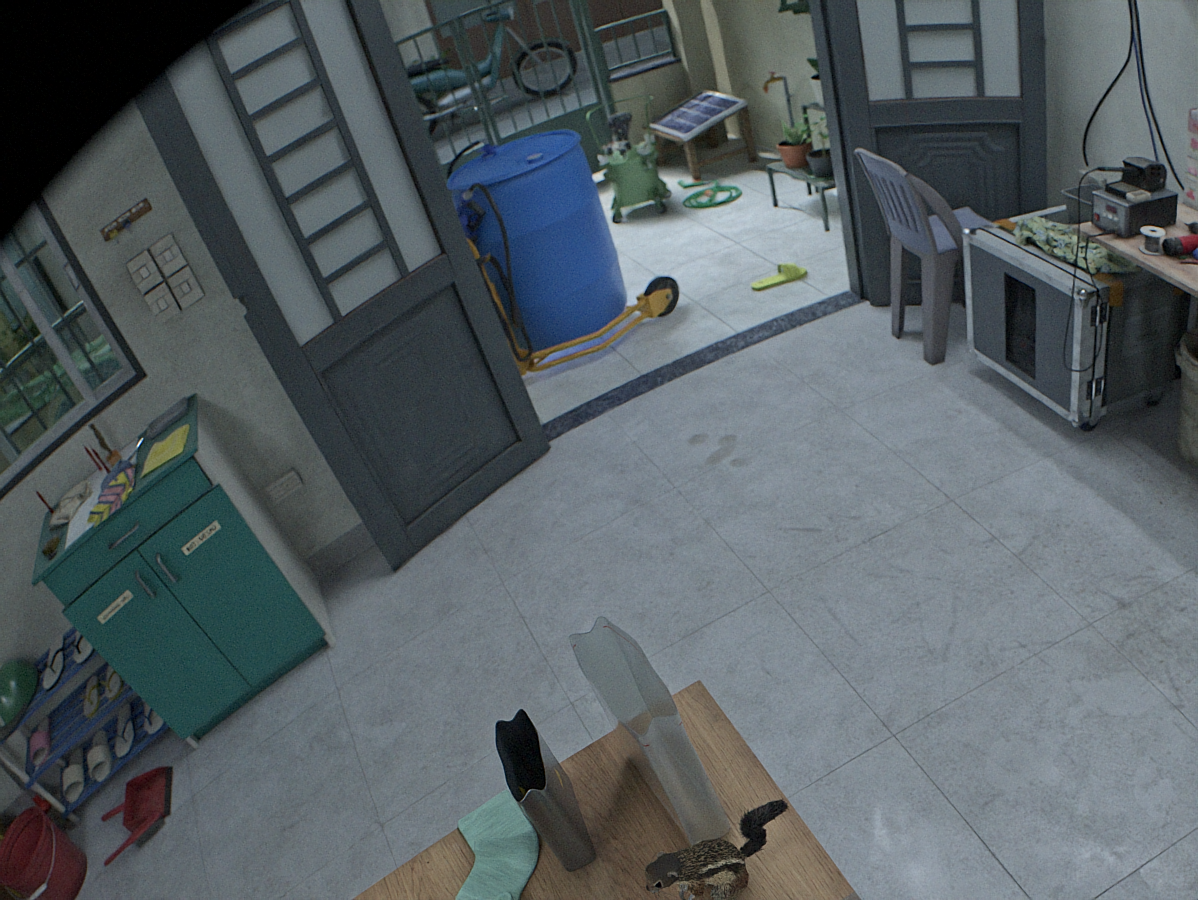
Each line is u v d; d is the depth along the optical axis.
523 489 2.860
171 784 2.502
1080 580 2.433
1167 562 2.442
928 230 2.439
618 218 3.817
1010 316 2.508
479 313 2.355
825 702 2.328
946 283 2.656
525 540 2.735
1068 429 2.724
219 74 1.210
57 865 2.250
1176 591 2.393
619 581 2.596
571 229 2.684
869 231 2.837
